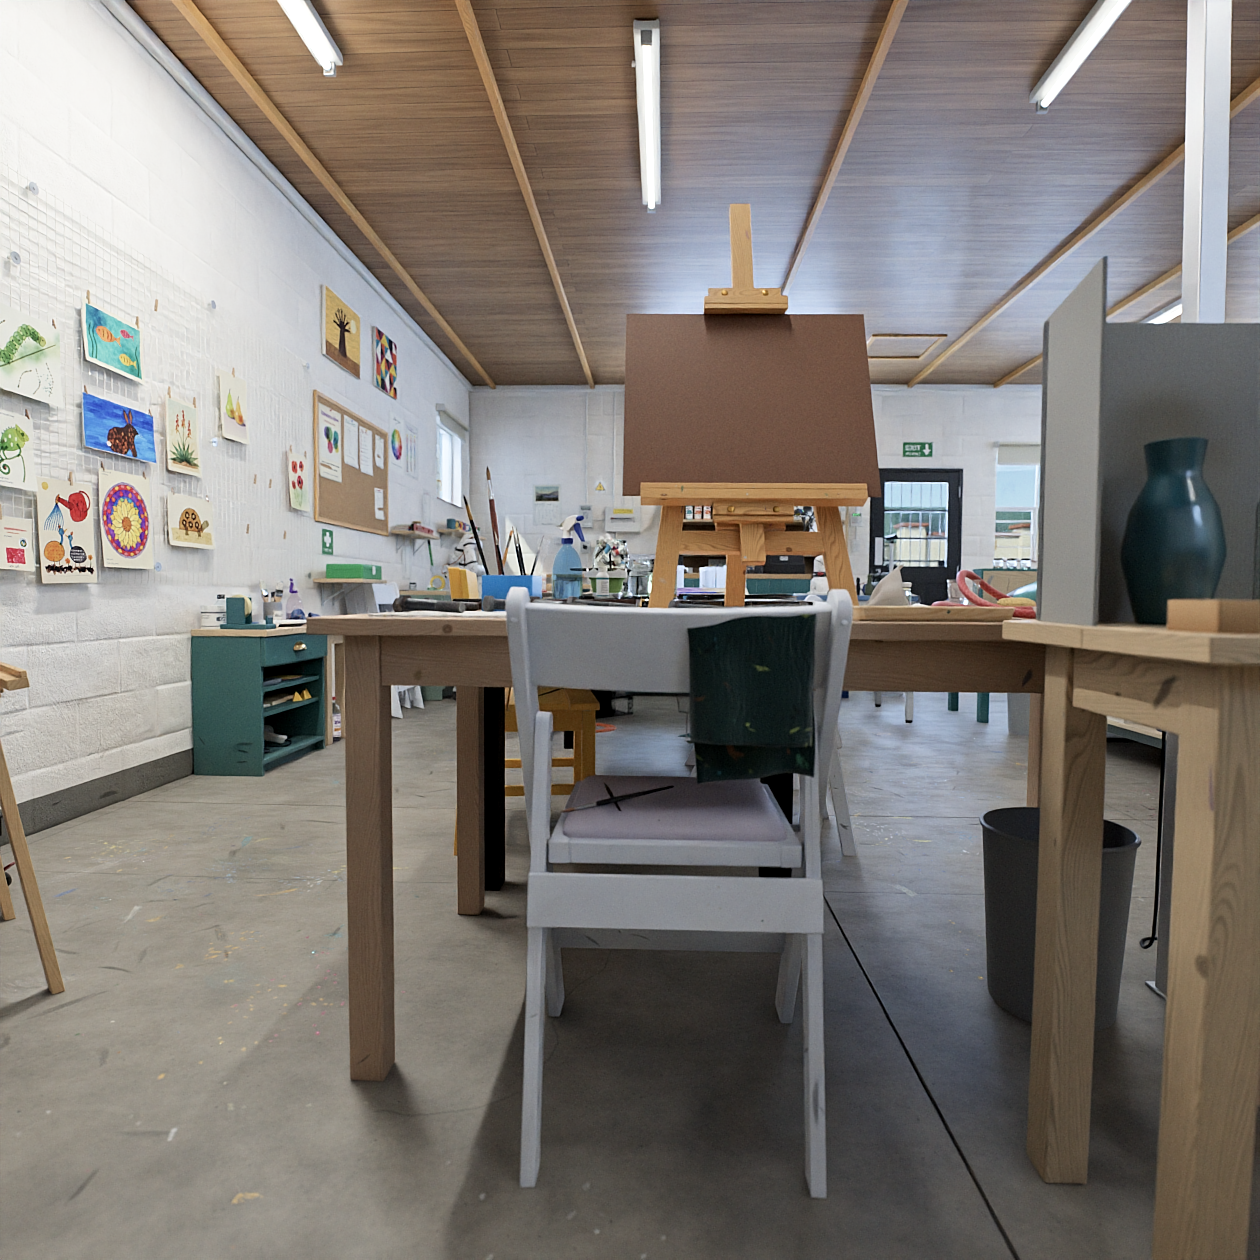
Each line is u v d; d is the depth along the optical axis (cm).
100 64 258.7
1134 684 81.7
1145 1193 95.5
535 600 121.8
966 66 295.7
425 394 622.8
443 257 470.4
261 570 370.7
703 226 428.7
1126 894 131.4
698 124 335.2
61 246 243.7
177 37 282.1
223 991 143.7
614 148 354.0
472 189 390.8
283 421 390.5
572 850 103.6
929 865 215.6
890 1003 141.6
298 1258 85.5
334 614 453.8
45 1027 130.6
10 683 133.6
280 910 181.3
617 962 157.2
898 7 260.6
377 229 434.2
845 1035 131.1
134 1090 114.3
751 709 97.8
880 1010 139.2
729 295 153.8
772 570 588.3
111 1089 114.4
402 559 570.7
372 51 290.2
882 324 580.1
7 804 137.6
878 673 112.4
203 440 322.1
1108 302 530.6
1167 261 464.3
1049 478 96.4
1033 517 757.6
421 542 616.7
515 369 704.2
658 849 103.1
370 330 505.0
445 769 330.9
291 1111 110.3
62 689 246.9
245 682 312.9
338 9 268.9
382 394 527.8
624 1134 106.4
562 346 638.3
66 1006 137.4
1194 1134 70.1
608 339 620.1
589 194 395.2
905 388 740.3
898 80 304.6
